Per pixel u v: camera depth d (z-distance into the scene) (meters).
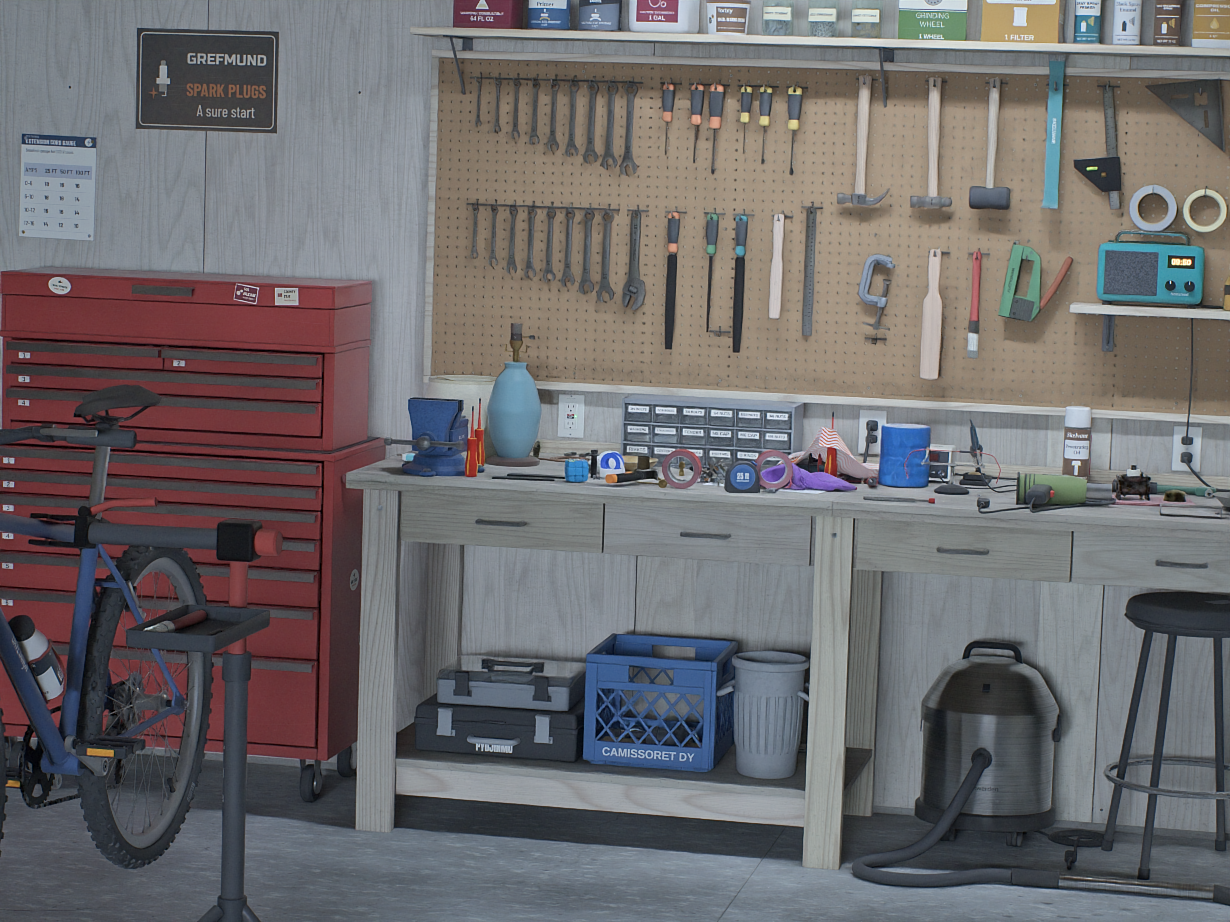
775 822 7.373
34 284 7.819
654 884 7.115
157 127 8.175
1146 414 7.662
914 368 7.782
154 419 7.779
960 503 7.209
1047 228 7.675
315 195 8.101
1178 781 7.765
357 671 7.960
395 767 8.215
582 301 7.950
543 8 7.725
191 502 7.732
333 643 7.738
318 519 7.664
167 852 7.268
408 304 8.076
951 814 7.369
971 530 7.160
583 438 8.010
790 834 7.667
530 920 6.757
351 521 7.834
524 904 6.893
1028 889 7.184
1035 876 7.194
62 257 8.271
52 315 7.821
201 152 8.158
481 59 7.944
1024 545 7.137
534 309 7.979
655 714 7.522
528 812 7.816
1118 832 7.809
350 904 6.843
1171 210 7.554
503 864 7.259
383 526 7.468
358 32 8.032
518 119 7.939
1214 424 7.658
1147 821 7.309
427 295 8.032
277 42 8.080
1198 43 7.416
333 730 7.779
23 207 8.279
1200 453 7.668
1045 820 7.572
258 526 5.434
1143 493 7.343
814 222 7.787
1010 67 7.650
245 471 7.693
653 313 7.937
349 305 7.774
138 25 8.160
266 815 7.686
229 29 8.107
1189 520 7.027
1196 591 7.708
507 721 7.598
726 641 7.791
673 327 7.860
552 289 7.964
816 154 7.781
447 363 8.044
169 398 7.733
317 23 8.054
